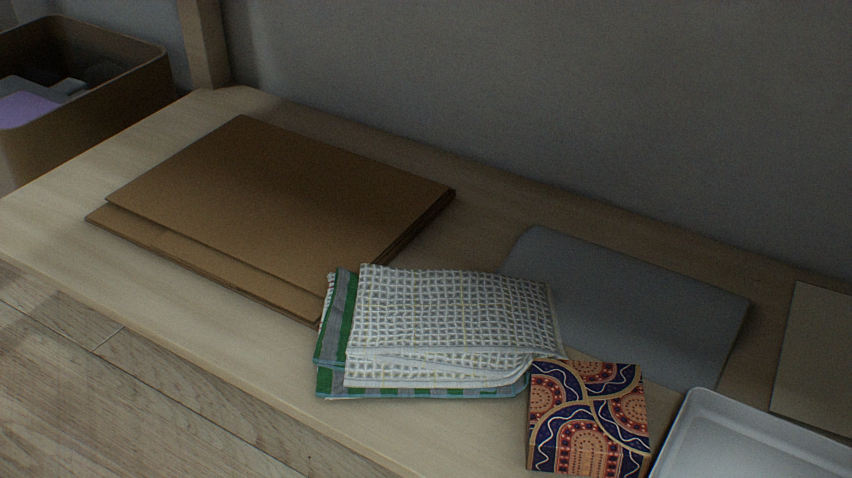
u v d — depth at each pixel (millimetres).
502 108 1019
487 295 819
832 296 847
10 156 1098
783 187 872
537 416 681
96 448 904
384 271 831
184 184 989
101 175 1038
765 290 861
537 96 981
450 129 1085
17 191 1010
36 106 1240
